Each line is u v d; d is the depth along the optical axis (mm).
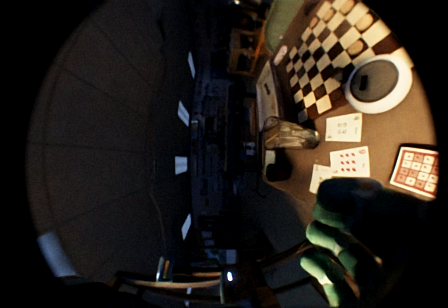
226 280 291
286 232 1155
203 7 1299
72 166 323
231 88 3139
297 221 992
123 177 890
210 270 341
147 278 284
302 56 202
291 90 303
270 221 1635
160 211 1700
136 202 1083
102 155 607
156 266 1145
